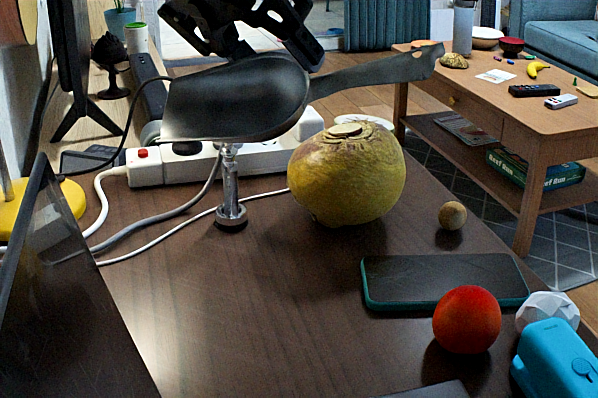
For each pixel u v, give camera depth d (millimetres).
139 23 2086
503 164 1879
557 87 1734
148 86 1696
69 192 702
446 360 421
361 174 549
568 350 345
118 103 1758
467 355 422
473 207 1976
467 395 370
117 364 300
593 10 2749
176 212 668
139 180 730
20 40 1001
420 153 2410
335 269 551
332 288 526
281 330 483
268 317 500
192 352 469
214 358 461
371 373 423
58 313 242
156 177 730
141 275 573
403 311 483
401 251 564
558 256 1637
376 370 425
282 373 437
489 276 492
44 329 220
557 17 2745
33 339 206
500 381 389
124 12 2451
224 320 502
